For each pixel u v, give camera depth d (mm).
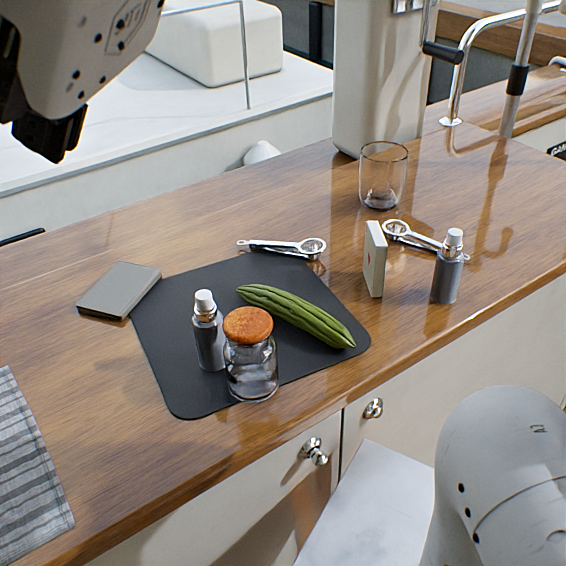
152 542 602
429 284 803
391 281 810
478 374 900
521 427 350
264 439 605
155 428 618
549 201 973
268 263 848
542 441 341
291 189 1028
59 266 960
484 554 337
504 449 345
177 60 3774
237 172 1213
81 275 840
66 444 605
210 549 683
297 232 916
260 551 767
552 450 336
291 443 666
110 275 819
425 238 863
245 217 956
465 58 1286
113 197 2966
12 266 964
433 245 855
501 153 1121
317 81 3647
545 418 355
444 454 384
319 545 612
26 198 2695
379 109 1130
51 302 792
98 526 531
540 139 1490
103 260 868
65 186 2779
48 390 665
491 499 335
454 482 369
